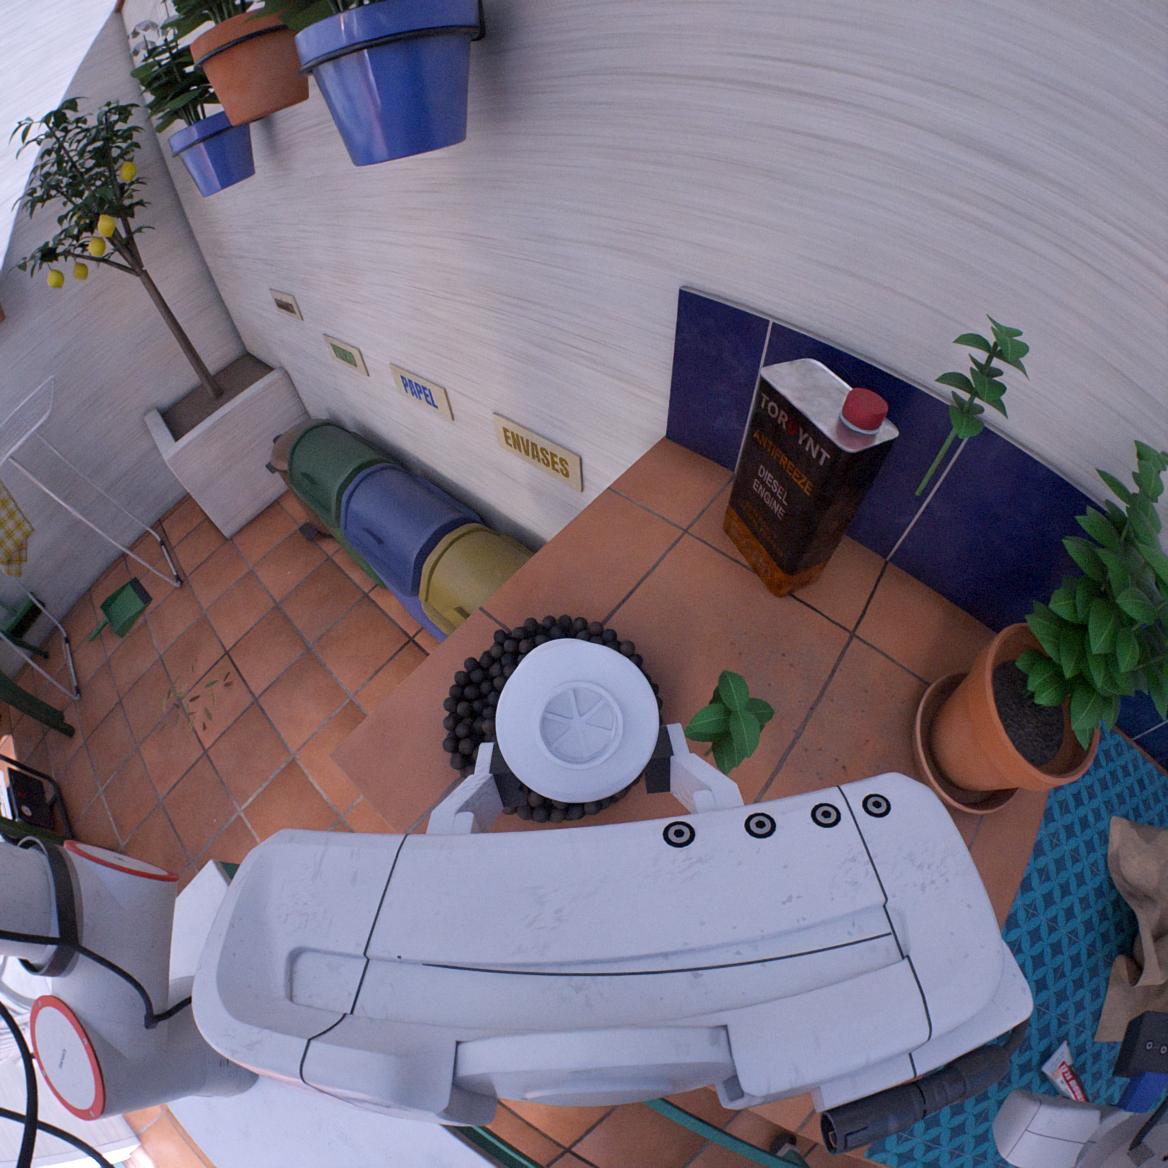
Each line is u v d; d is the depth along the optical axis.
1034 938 0.251
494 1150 0.276
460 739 0.364
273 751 1.230
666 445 0.585
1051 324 0.224
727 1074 0.070
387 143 0.306
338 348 1.071
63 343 1.062
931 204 0.232
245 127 0.523
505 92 0.354
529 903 0.100
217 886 0.399
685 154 0.322
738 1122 0.674
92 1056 0.132
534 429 0.787
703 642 0.439
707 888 0.098
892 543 0.459
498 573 0.944
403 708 0.415
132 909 0.238
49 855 0.194
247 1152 0.215
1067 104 0.108
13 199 0.568
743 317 0.405
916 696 0.395
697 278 0.414
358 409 1.287
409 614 1.472
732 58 0.230
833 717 0.392
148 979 0.221
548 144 0.385
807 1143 0.607
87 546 1.530
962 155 0.189
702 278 0.411
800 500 0.368
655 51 0.254
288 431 1.437
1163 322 0.151
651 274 0.443
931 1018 0.058
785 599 0.460
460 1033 0.071
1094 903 0.249
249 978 0.075
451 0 0.208
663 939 0.089
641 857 0.109
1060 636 0.233
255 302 1.285
